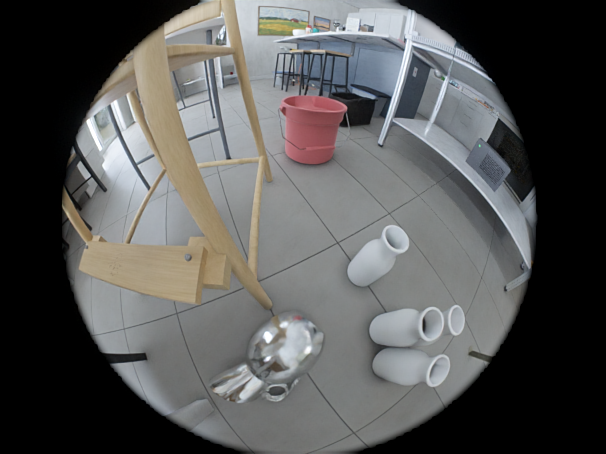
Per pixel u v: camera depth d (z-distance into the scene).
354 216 0.662
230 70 2.575
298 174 0.797
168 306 0.397
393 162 0.955
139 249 0.191
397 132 1.339
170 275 0.177
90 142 0.543
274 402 0.268
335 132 0.743
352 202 0.708
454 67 0.440
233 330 0.392
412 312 0.282
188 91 2.445
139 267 0.174
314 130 0.686
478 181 0.592
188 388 0.246
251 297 0.458
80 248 0.403
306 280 0.501
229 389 0.216
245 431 0.185
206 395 0.247
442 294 0.459
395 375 0.225
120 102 1.309
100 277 0.142
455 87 1.363
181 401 0.205
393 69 1.119
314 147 0.742
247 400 0.212
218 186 0.727
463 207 0.775
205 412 0.184
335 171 0.831
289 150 0.835
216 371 0.306
